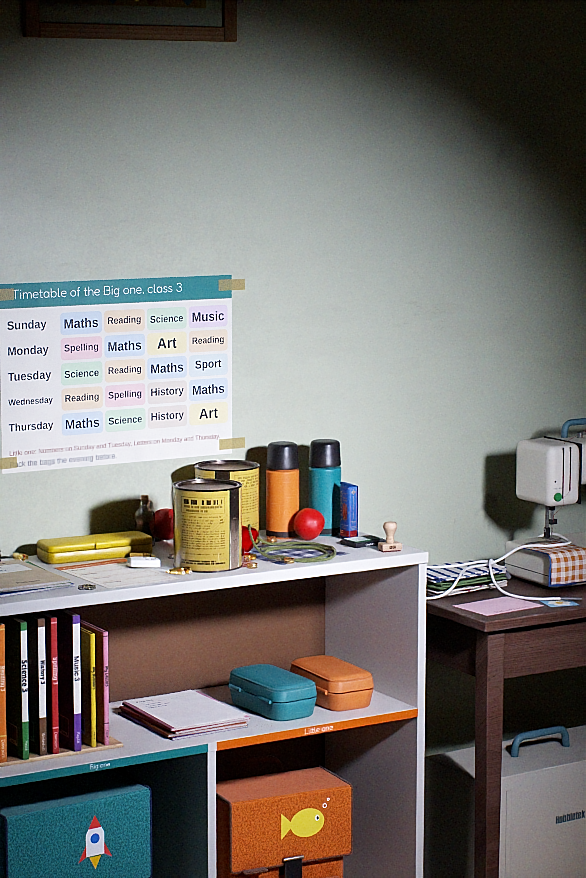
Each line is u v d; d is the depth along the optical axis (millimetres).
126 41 4104
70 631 3857
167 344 4231
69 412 4140
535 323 4693
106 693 3908
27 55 4004
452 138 4519
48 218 4067
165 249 4204
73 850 3945
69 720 3890
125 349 4185
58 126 4054
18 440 4092
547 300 4702
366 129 4407
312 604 4454
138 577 3919
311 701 4127
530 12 4581
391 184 4455
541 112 4629
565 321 4735
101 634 3899
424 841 4494
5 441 4078
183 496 3957
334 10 4332
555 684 4852
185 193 4211
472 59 4520
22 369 4077
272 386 4369
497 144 4580
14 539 4116
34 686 3852
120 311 4168
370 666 4338
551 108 4642
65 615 3871
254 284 4317
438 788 4437
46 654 3857
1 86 3985
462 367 4607
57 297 4096
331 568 4048
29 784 4051
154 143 4162
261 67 4262
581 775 4453
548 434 4751
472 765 4415
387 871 4340
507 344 4661
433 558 4632
